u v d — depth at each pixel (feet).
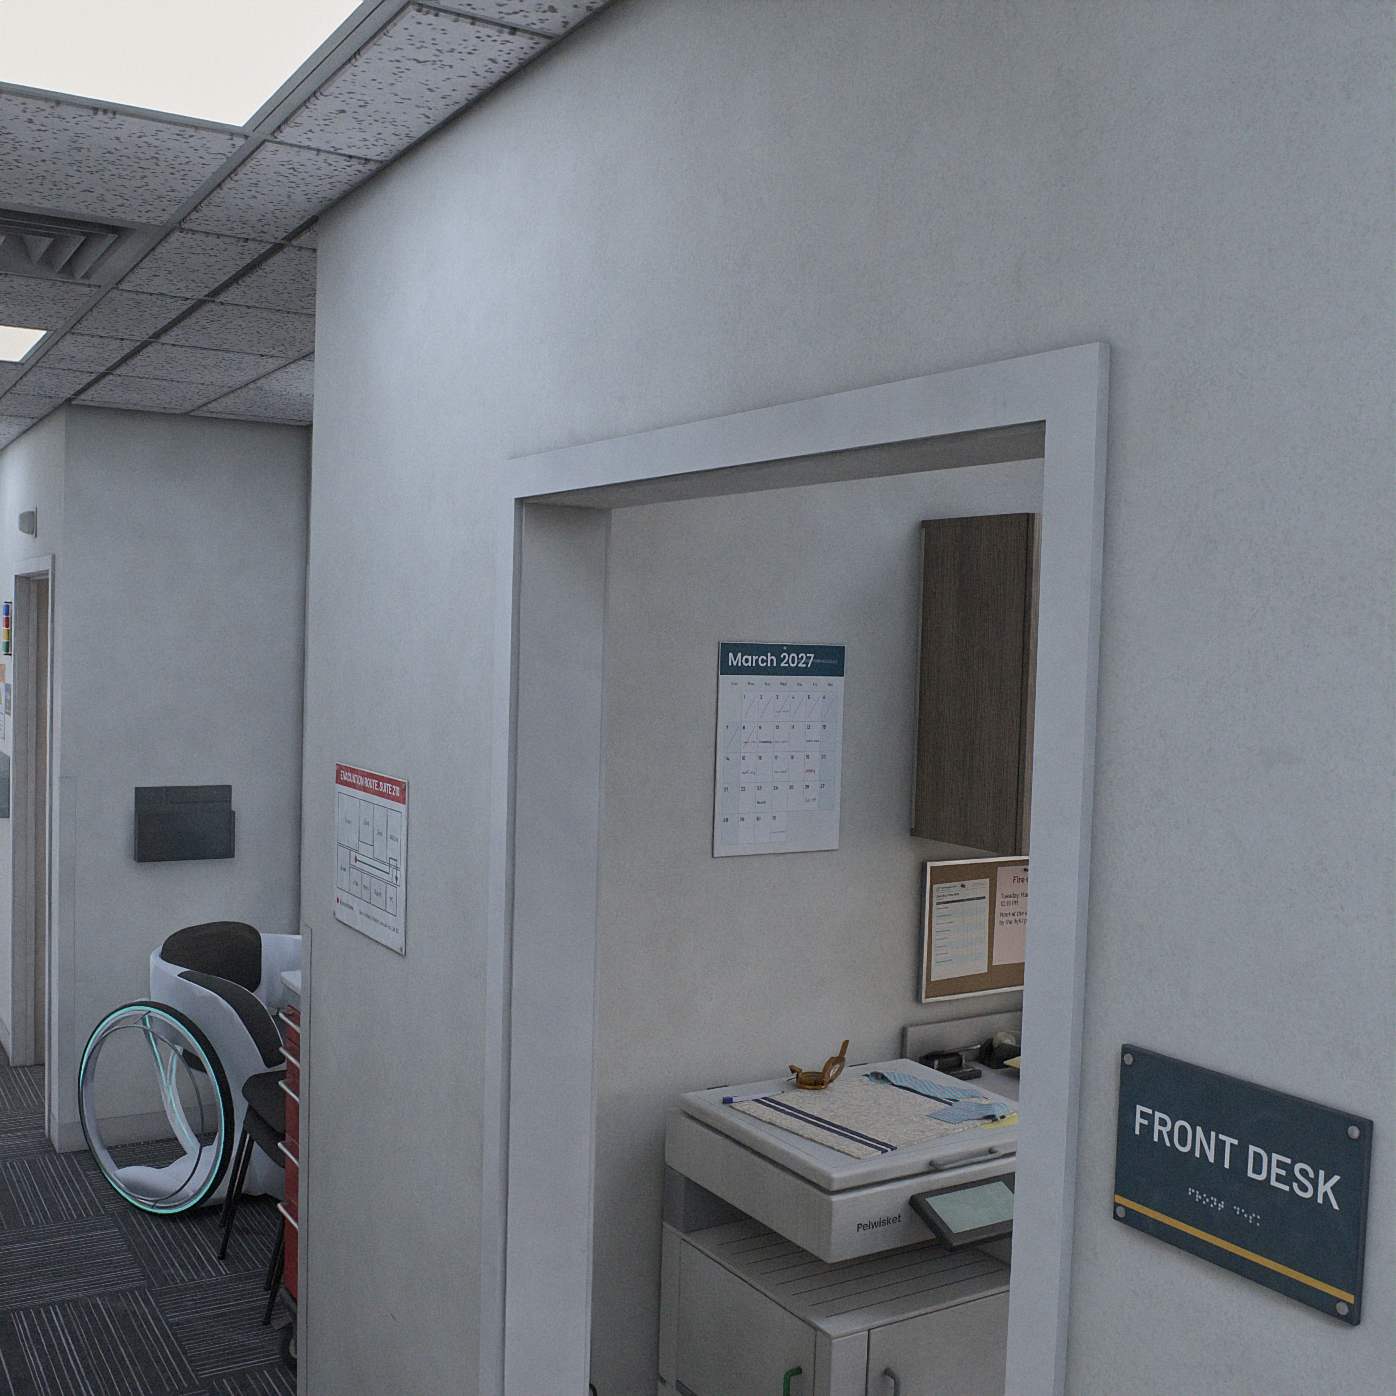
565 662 6.508
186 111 7.017
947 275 4.080
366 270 8.091
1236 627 3.269
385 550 7.810
